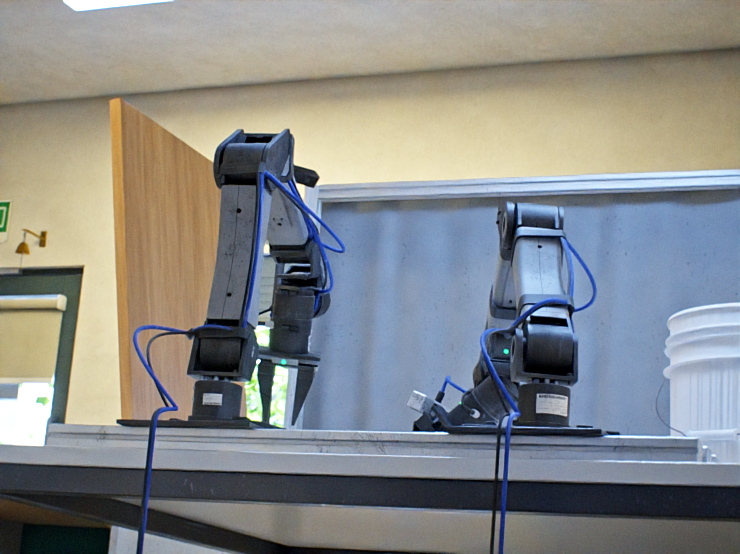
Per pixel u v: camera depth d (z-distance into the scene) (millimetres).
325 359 3200
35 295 6570
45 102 6753
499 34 5697
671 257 3011
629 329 3009
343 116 6182
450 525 2431
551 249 2129
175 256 3806
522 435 1874
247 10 5664
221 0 5596
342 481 1935
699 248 3008
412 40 5815
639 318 3009
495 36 5718
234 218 2181
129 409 3469
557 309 2021
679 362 2556
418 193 3185
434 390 3117
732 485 1763
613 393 2983
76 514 2368
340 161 6135
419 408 2421
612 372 2994
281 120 6283
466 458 1878
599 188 3055
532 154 5839
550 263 2111
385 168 6054
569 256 2106
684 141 5630
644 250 3039
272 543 2994
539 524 2318
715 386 2500
